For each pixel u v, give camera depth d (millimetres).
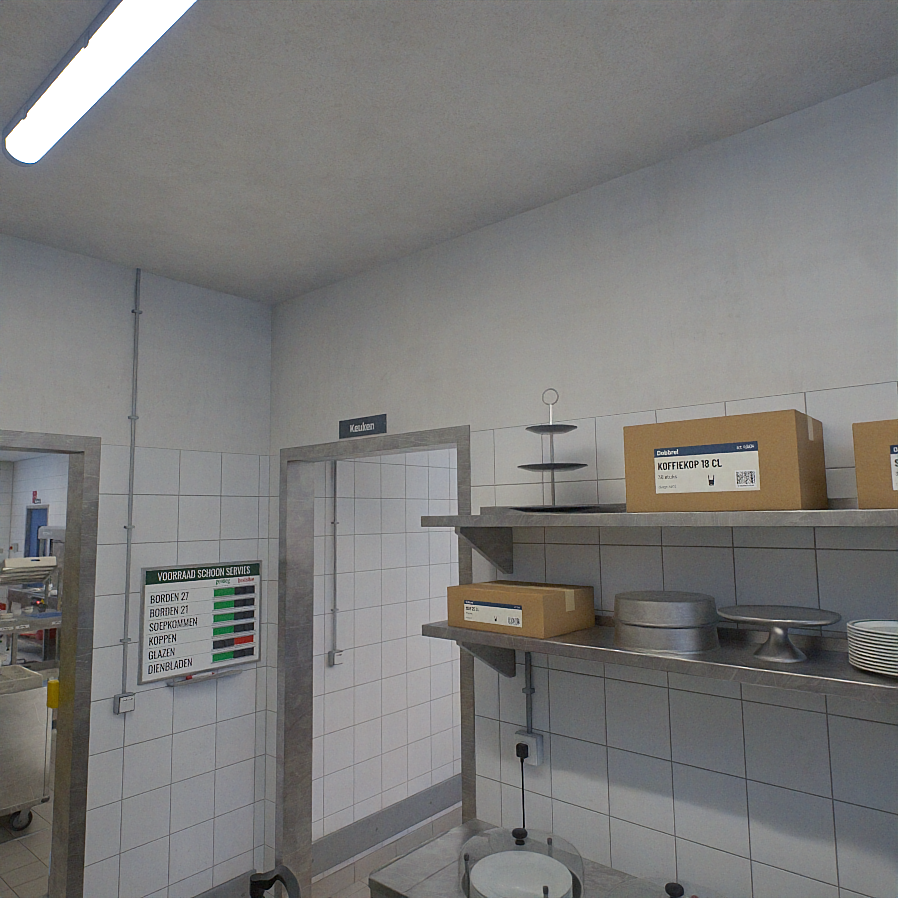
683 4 1396
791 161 1773
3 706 3981
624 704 1976
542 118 1790
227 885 2904
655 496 1635
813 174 1736
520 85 1652
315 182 2116
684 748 1852
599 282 2128
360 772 3532
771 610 1616
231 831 2958
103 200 2216
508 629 1900
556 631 1862
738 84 1659
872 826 1556
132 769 2661
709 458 1557
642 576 1966
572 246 2203
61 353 2582
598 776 2014
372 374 2808
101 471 2659
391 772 3697
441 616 4103
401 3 1383
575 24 1449
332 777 3393
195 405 2986
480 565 2363
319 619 3407
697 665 1528
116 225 2405
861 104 1674
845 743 1602
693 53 1545
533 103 1725
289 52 1524
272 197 2211
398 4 1386
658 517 1613
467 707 2350
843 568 1630
